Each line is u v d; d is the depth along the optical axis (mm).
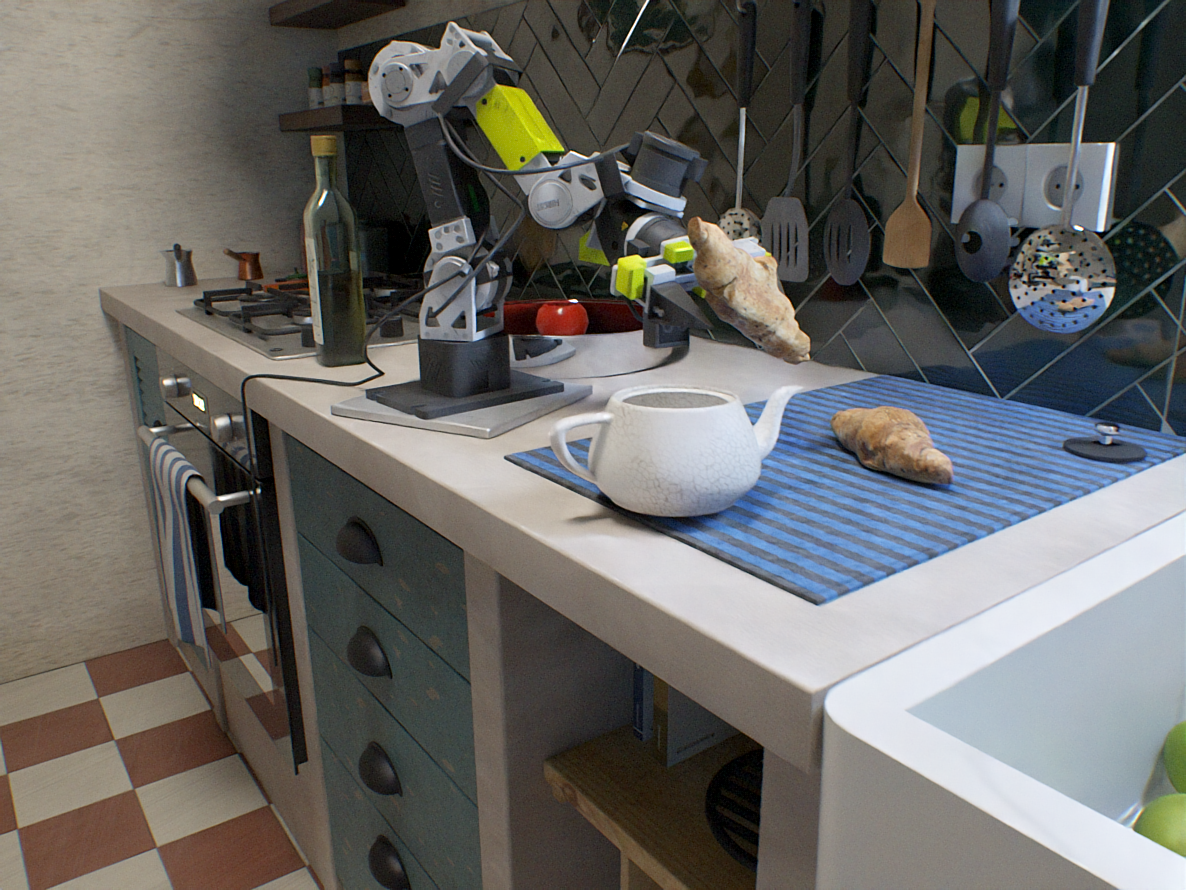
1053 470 780
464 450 863
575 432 917
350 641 1099
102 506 2214
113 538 2246
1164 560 610
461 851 982
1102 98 875
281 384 1132
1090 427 905
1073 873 349
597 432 693
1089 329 925
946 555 623
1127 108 858
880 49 1062
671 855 747
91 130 2022
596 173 871
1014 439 868
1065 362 951
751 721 506
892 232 1015
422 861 1090
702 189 1340
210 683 1989
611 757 873
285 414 1097
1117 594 569
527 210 905
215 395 1405
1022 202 947
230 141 2197
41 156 1978
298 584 1291
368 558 1016
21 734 1969
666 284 806
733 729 900
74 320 2089
